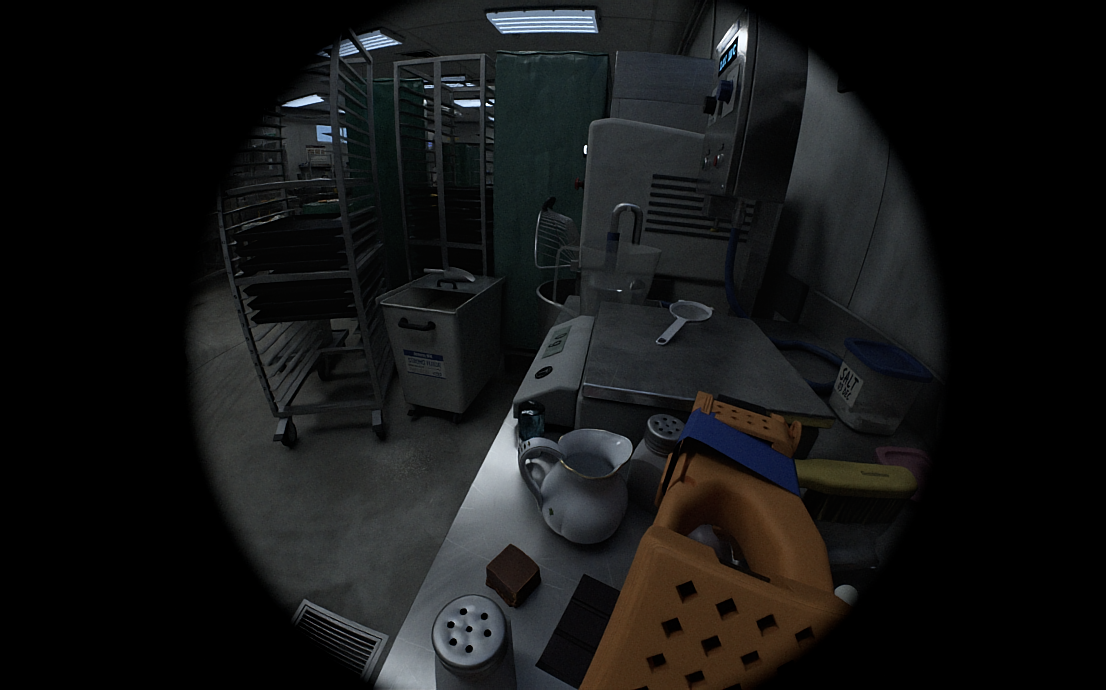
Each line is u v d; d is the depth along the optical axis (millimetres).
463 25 3481
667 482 165
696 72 1303
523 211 1766
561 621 237
